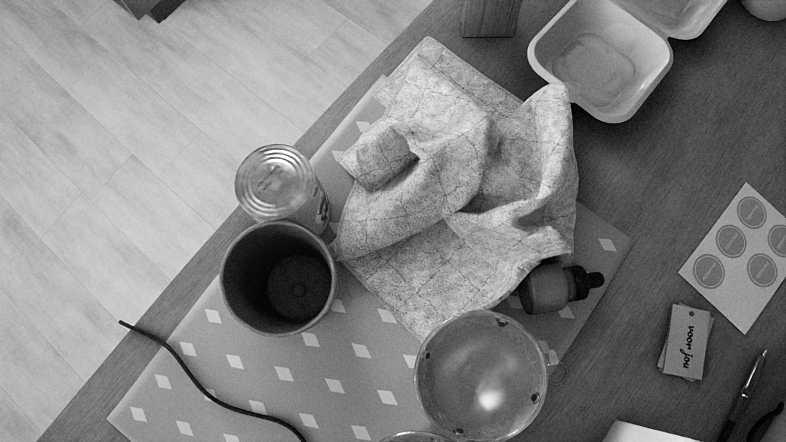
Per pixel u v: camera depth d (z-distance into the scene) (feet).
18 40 5.589
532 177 1.974
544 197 1.750
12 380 4.604
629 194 1.988
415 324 1.848
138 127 5.280
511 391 1.727
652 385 1.804
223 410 1.784
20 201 5.074
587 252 1.928
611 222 1.959
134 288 4.846
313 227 1.829
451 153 1.804
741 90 2.109
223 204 5.061
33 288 4.839
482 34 2.132
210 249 1.934
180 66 5.462
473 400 1.746
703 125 2.064
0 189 5.110
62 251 4.937
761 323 1.856
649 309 1.874
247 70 5.439
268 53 5.490
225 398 1.795
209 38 5.549
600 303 1.881
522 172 1.979
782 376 1.804
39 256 4.923
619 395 1.797
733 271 1.903
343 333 1.856
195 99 5.356
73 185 5.118
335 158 2.023
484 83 2.086
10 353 4.671
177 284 1.900
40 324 4.747
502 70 2.123
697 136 2.052
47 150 5.222
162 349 1.835
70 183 5.123
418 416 1.782
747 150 2.037
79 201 5.073
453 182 1.837
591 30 2.161
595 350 1.838
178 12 5.646
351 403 1.792
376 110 2.075
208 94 5.370
